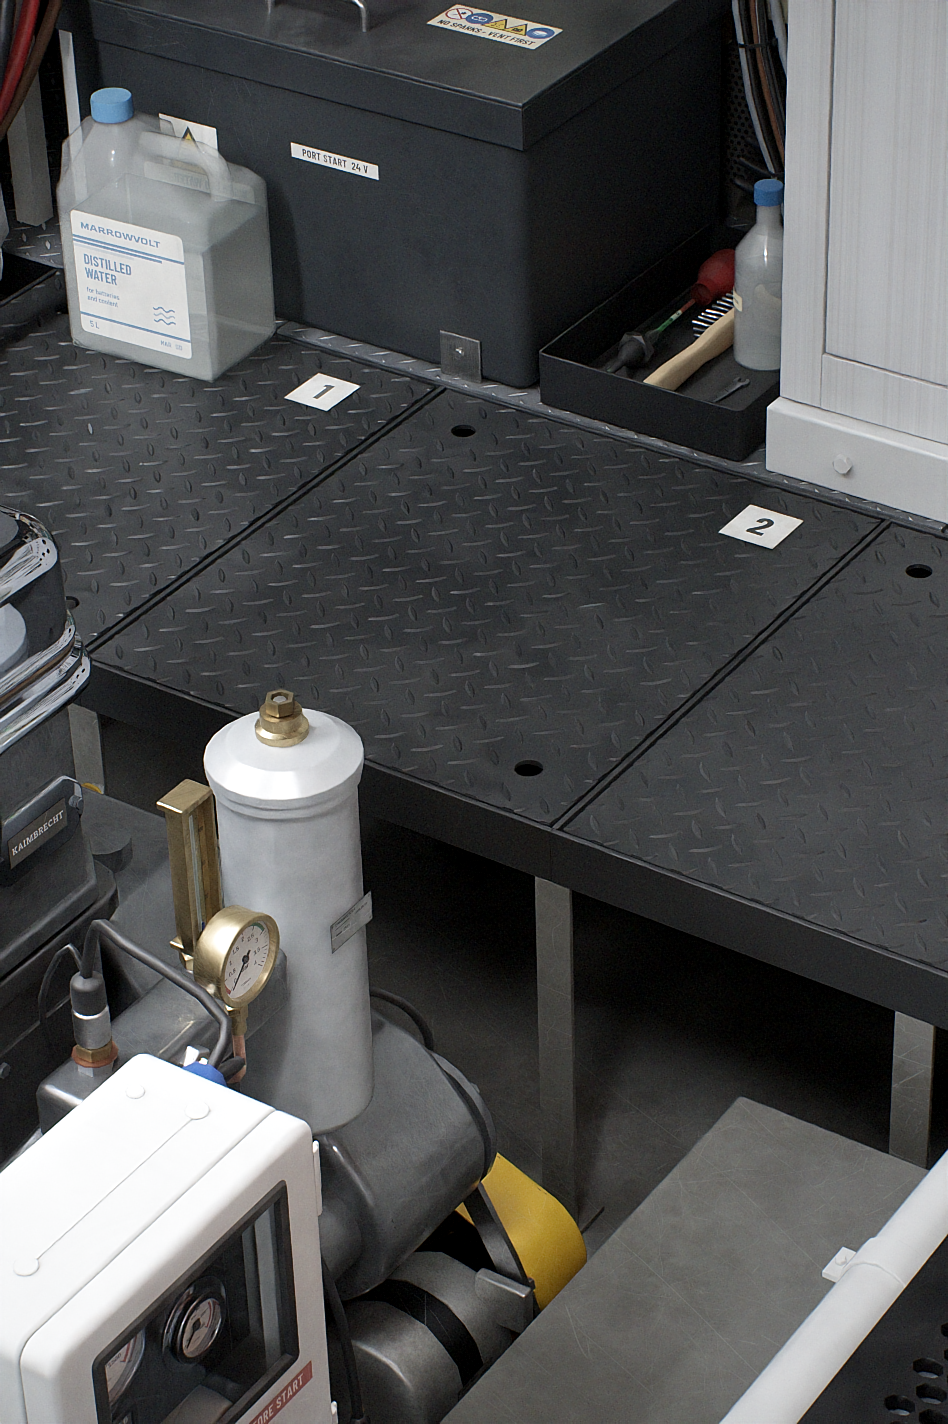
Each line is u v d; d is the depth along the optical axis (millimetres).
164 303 3720
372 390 3733
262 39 3667
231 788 2485
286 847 2504
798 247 3436
